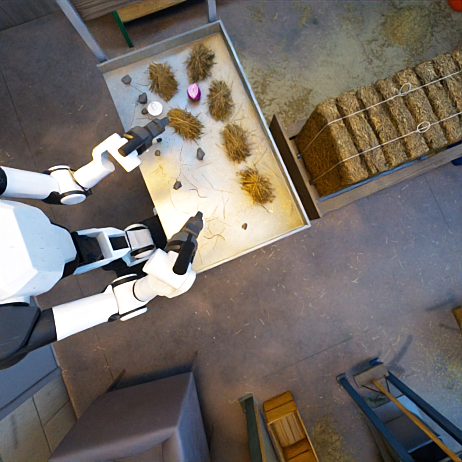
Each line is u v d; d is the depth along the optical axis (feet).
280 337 5.741
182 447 3.331
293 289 5.838
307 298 5.828
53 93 6.100
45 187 2.165
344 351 5.747
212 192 3.329
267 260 5.871
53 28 6.240
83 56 6.197
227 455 5.505
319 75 6.295
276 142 4.037
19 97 6.073
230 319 5.749
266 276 5.849
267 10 6.412
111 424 3.637
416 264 5.953
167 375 5.616
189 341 5.688
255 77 6.252
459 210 6.087
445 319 5.860
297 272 5.873
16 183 1.915
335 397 5.658
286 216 3.323
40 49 6.186
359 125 3.201
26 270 1.556
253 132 3.410
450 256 5.987
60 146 5.995
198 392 5.600
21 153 5.959
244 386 5.627
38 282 1.664
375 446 5.590
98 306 1.865
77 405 5.520
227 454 5.506
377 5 6.494
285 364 5.693
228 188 3.338
